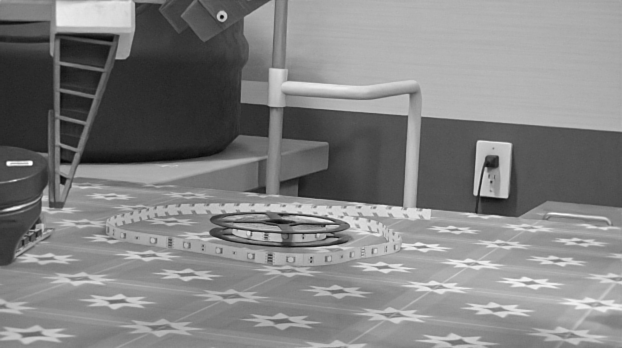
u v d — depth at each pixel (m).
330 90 2.921
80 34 0.538
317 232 0.961
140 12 1.289
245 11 0.508
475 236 1.037
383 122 3.532
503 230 1.070
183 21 0.566
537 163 3.425
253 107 3.631
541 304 0.814
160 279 0.831
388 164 3.537
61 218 1.025
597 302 0.828
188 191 1.191
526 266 0.929
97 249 0.914
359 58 3.539
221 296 0.793
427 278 0.873
